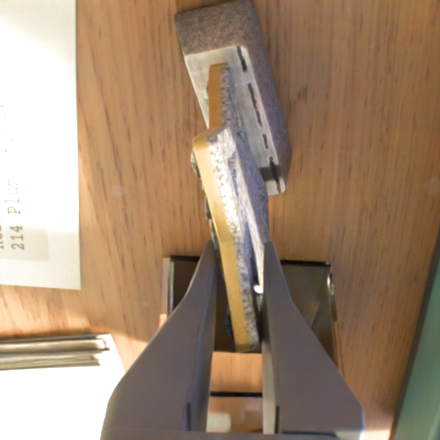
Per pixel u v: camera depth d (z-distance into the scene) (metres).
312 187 0.389
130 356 0.481
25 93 0.347
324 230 0.409
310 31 0.329
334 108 0.356
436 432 0.398
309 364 0.234
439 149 0.373
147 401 0.223
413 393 0.437
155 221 0.403
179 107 0.355
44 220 0.400
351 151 0.373
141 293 0.441
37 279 0.430
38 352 0.468
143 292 0.441
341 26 0.327
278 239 0.413
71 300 0.445
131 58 0.337
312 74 0.344
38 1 0.316
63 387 0.472
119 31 0.328
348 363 0.489
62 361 0.461
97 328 0.462
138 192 0.390
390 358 0.486
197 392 0.239
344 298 0.446
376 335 0.470
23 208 0.394
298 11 0.322
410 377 0.447
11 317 0.455
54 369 0.459
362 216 0.403
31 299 0.444
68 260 0.420
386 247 0.418
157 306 0.449
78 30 0.327
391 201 0.396
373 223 0.406
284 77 0.345
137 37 0.330
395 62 0.339
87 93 0.349
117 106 0.354
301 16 0.324
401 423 0.470
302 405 0.222
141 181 0.385
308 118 0.360
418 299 0.448
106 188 0.388
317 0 0.319
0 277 0.429
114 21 0.324
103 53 0.335
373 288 0.441
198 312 0.251
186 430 0.227
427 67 0.341
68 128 0.361
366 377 0.500
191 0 0.318
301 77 0.345
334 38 0.331
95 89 0.348
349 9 0.322
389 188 0.390
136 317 0.455
